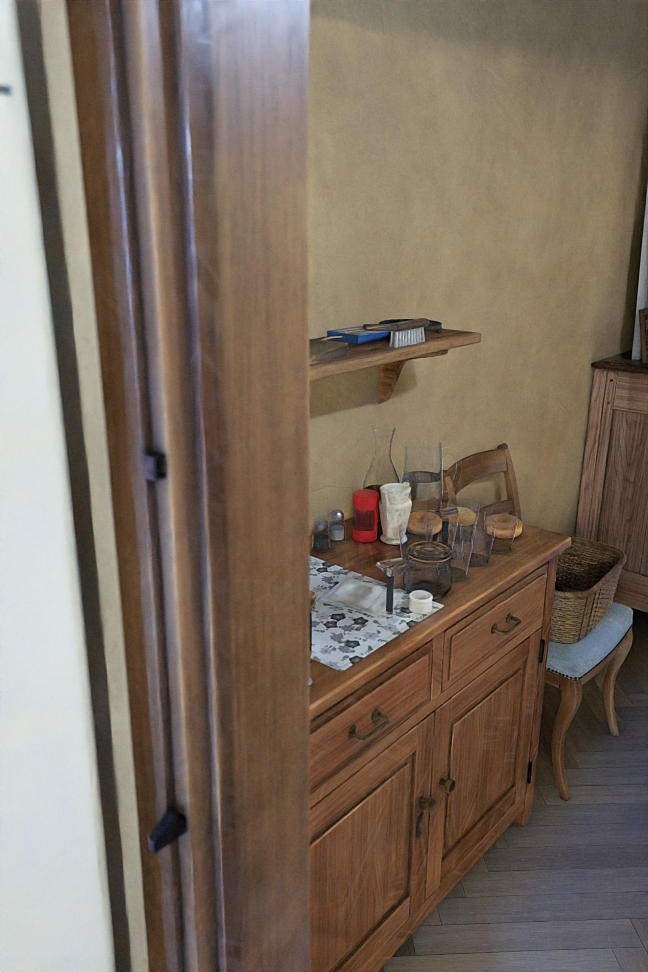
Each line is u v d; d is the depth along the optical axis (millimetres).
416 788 1742
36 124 774
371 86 1869
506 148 2353
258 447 854
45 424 695
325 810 1487
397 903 1813
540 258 2652
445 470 2407
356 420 2103
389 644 1530
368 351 1736
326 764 1446
